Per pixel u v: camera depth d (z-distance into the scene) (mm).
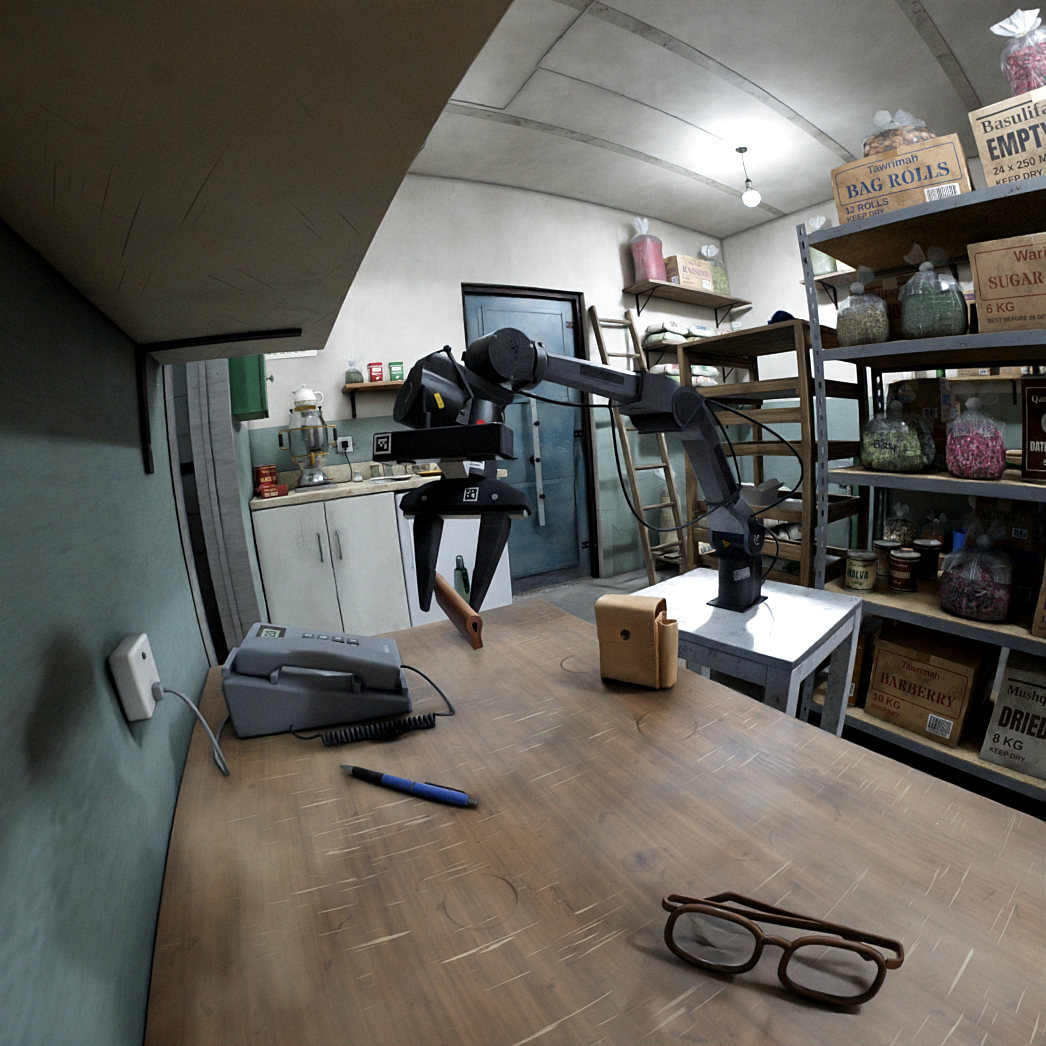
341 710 476
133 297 310
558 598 3202
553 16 1319
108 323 343
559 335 3260
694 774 363
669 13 1268
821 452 1327
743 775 350
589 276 3214
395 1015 173
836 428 3247
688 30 1357
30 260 188
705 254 3541
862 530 1634
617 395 595
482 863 291
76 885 149
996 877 175
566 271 3125
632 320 3326
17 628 172
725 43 1406
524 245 2959
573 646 651
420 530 462
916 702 1128
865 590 1302
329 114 166
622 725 452
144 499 450
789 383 1417
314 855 293
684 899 216
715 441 696
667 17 1293
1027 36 524
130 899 194
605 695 514
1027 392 787
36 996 87
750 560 775
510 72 1678
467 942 225
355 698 480
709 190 2886
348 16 110
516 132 2201
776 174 2545
